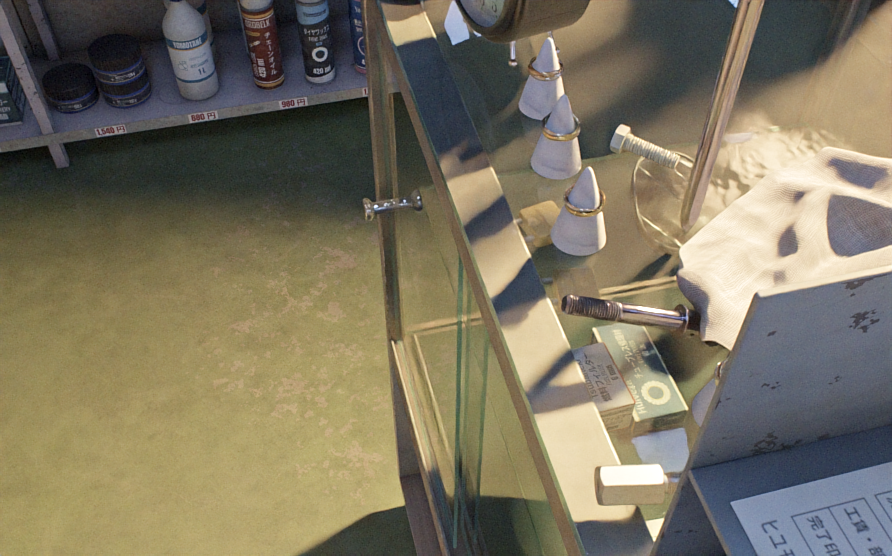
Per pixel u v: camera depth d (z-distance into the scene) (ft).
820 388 0.699
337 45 6.620
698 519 0.837
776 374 0.666
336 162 6.181
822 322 0.626
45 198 5.977
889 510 0.722
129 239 5.706
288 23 6.828
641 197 2.649
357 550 4.276
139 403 4.861
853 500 0.728
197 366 5.023
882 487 0.736
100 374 4.995
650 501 1.171
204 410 4.824
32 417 4.810
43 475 4.572
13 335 5.192
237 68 6.442
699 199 1.469
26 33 6.474
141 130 6.095
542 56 1.689
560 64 1.725
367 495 4.470
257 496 4.475
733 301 1.373
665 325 1.359
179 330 5.199
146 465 4.603
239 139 6.364
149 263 5.562
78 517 4.412
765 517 0.719
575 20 1.810
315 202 5.913
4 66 5.904
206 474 4.563
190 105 6.156
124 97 6.069
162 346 5.122
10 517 4.417
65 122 6.049
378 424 4.749
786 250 1.480
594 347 2.263
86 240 5.705
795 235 1.477
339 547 4.287
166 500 4.467
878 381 0.713
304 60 6.193
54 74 6.088
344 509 4.421
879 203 1.492
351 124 6.461
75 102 6.048
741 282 1.443
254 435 4.714
